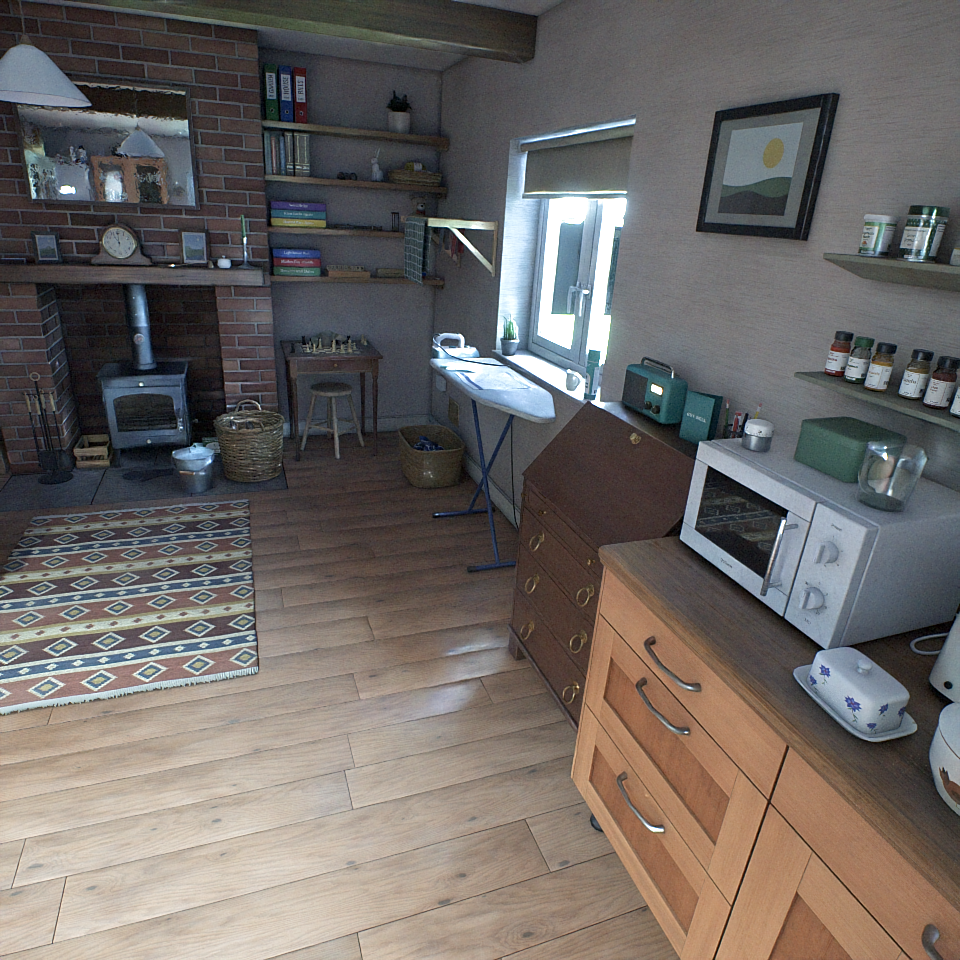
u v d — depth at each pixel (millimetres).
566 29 2689
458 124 4017
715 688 1214
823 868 998
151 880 1630
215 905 1584
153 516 3485
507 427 3103
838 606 1149
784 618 1300
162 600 2770
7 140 3249
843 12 1488
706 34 1922
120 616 2644
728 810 1204
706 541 1478
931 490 1268
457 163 4093
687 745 1311
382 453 4615
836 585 1150
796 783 1039
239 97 3532
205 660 2430
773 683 1109
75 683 2264
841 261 1384
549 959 1518
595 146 2725
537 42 2942
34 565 2954
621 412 2200
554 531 2127
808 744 986
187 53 3373
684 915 1378
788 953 1091
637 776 1504
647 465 1885
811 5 1568
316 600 2859
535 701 2349
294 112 3888
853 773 929
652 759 1451
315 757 2044
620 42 2338
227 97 3513
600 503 1931
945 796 874
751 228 1797
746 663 1157
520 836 1827
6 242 3417
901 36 1365
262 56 3855
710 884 1272
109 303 4062
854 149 1501
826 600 1173
